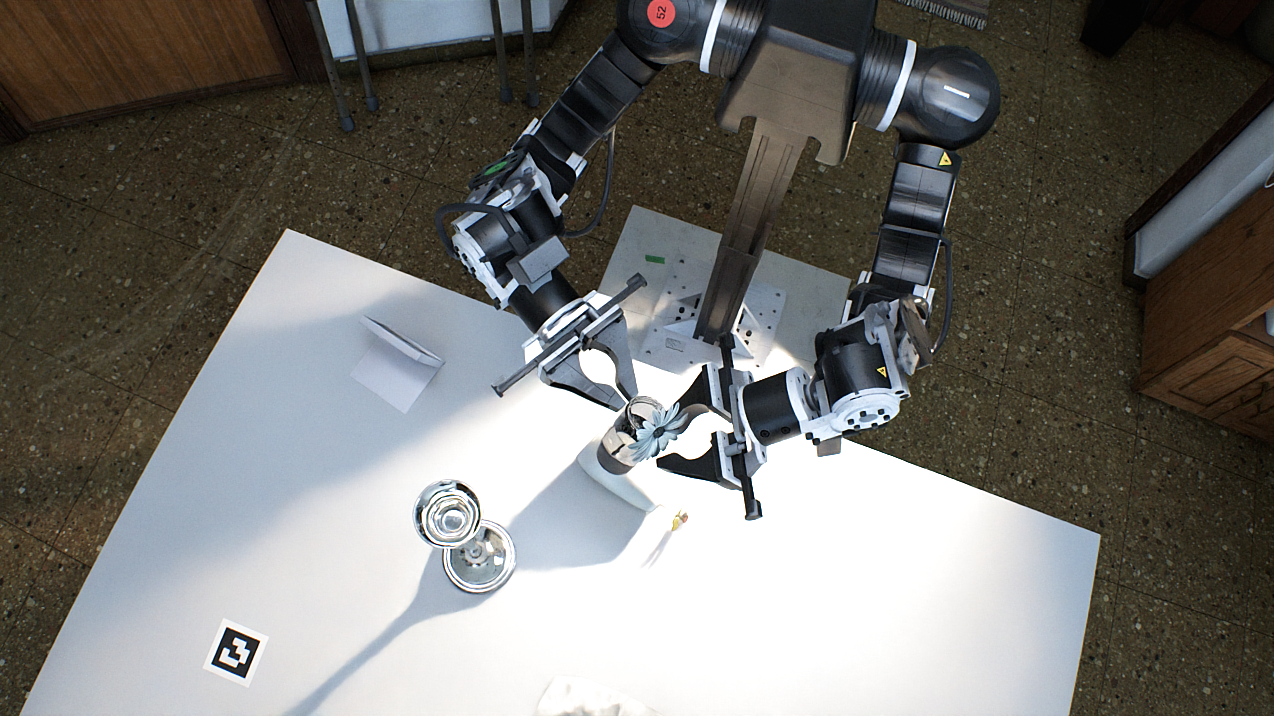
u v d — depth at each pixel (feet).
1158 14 8.369
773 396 2.210
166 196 6.708
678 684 3.045
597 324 2.424
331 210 6.761
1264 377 5.588
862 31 2.508
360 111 7.180
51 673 2.845
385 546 3.165
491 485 3.294
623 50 2.768
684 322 4.651
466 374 3.471
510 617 3.098
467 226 2.427
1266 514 6.291
